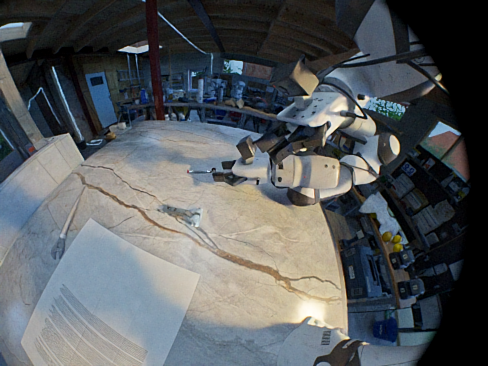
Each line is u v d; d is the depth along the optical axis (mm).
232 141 650
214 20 1006
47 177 367
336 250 238
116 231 294
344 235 632
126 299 191
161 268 243
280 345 118
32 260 188
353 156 196
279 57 2084
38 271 175
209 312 185
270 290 204
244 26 975
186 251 271
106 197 370
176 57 3138
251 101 1271
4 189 170
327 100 85
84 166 507
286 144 147
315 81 76
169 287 217
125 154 552
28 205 288
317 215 328
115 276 220
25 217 275
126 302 187
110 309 171
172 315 180
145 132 745
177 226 312
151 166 477
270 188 409
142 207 348
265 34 1137
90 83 2211
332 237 270
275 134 190
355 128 178
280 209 348
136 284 215
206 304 196
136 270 235
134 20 837
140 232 297
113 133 1594
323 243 259
